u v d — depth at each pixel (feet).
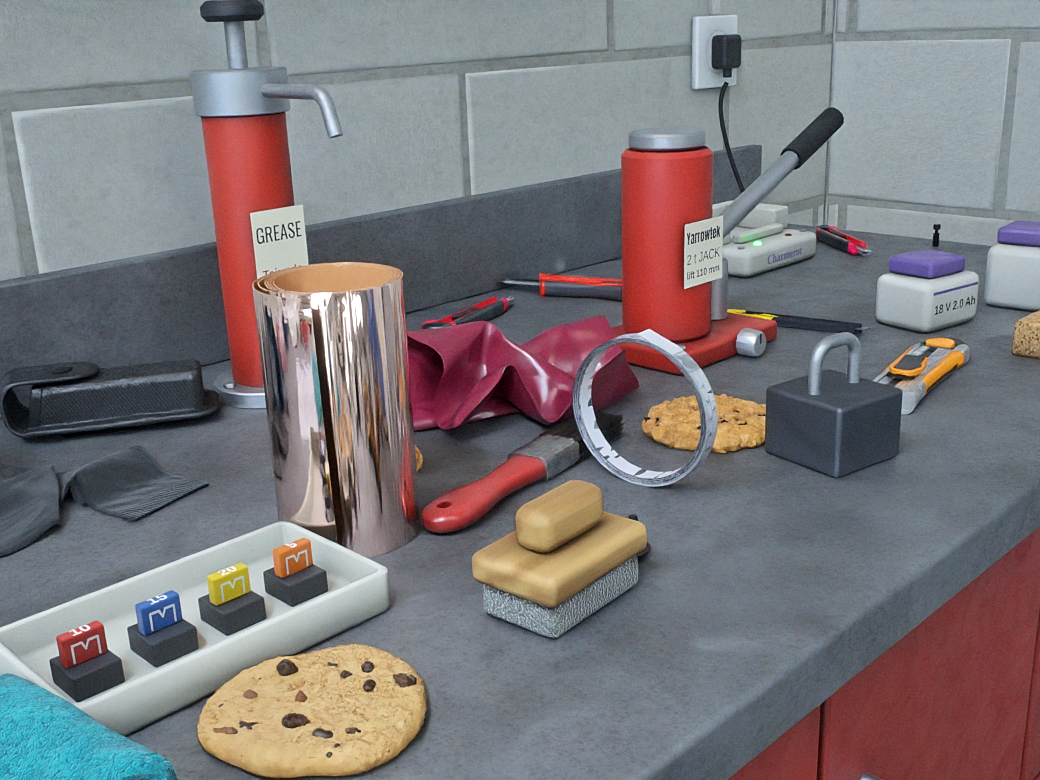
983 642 2.304
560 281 3.773
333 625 1.738
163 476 2.379
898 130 5.121
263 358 1.933
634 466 2.303
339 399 1.905
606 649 1.685
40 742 1.294
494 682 1.613
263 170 2.681
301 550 1.840
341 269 2.064
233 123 2.633
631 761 1.432
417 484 2.084
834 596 1.810
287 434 1.927
